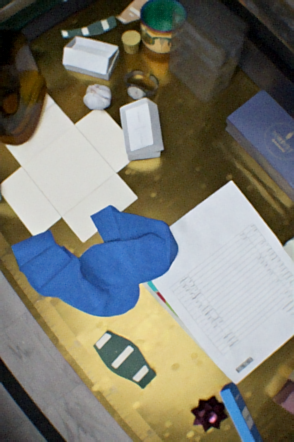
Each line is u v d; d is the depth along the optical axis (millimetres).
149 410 732
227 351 751
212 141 820
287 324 760
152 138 754
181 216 794
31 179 803
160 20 850
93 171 806
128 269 773
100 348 745
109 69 823
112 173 806
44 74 845
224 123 827
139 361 743
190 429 726
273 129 770
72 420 1588
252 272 776
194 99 836
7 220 791
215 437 723
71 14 862
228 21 763
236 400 700
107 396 736
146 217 785
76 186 801
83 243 784
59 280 770
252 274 776
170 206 798
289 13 632
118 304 763
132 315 763
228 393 699
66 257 764
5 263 777
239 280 774
